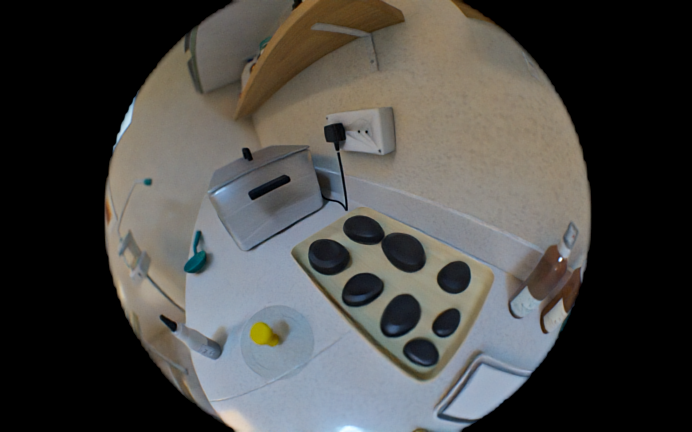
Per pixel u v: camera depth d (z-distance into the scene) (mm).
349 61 239
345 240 332
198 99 599
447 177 236
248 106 574
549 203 106
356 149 309
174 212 743
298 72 345
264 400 99
